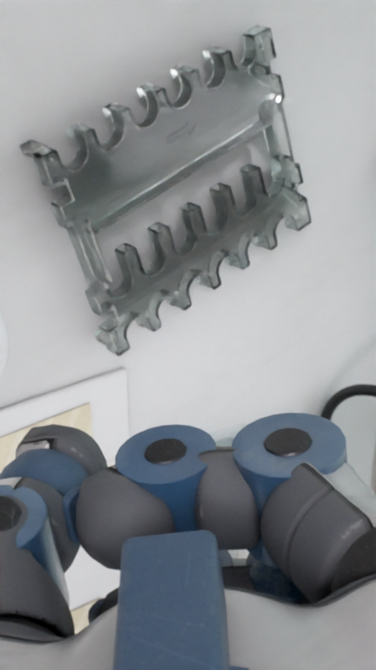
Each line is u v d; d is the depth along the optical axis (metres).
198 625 0.127
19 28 0.361
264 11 0.429
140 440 0.204
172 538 0.143
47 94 0.378
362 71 0.480
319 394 0.545
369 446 0.591
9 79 0.366
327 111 0.474
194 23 0.409
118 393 0.447
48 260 0.404
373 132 0.499
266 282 0.488
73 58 0.379
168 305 0.453
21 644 0.159
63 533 0.215
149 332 0.451
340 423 0.566
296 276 0.500
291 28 0.442
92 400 0.439
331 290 0.521
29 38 0.365
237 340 0.489
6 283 0.395
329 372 0.543
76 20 0.375
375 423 0.587
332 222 0.503
